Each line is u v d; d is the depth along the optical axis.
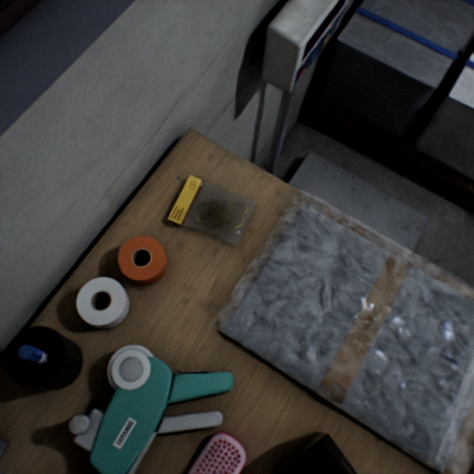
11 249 0.605
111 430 0.649
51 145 0.562
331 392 0.668
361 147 1.897
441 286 0.778
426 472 0.683
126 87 0.641
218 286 0.771
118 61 0.592
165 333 0.739
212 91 0.930
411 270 0.786
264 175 0.852
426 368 0.727
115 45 0.569
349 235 0.805
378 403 0.704
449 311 0.763
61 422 0.684
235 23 0.852
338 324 0.746
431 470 0.684
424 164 1.743
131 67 0.626
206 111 0.960
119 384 0.671
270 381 0.719
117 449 0.640
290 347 0.730
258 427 0.694
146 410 0.660
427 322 0.754
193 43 0.748
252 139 1.432
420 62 1.503
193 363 0.724
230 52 0.904
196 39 0.749
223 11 0.782
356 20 1.558
